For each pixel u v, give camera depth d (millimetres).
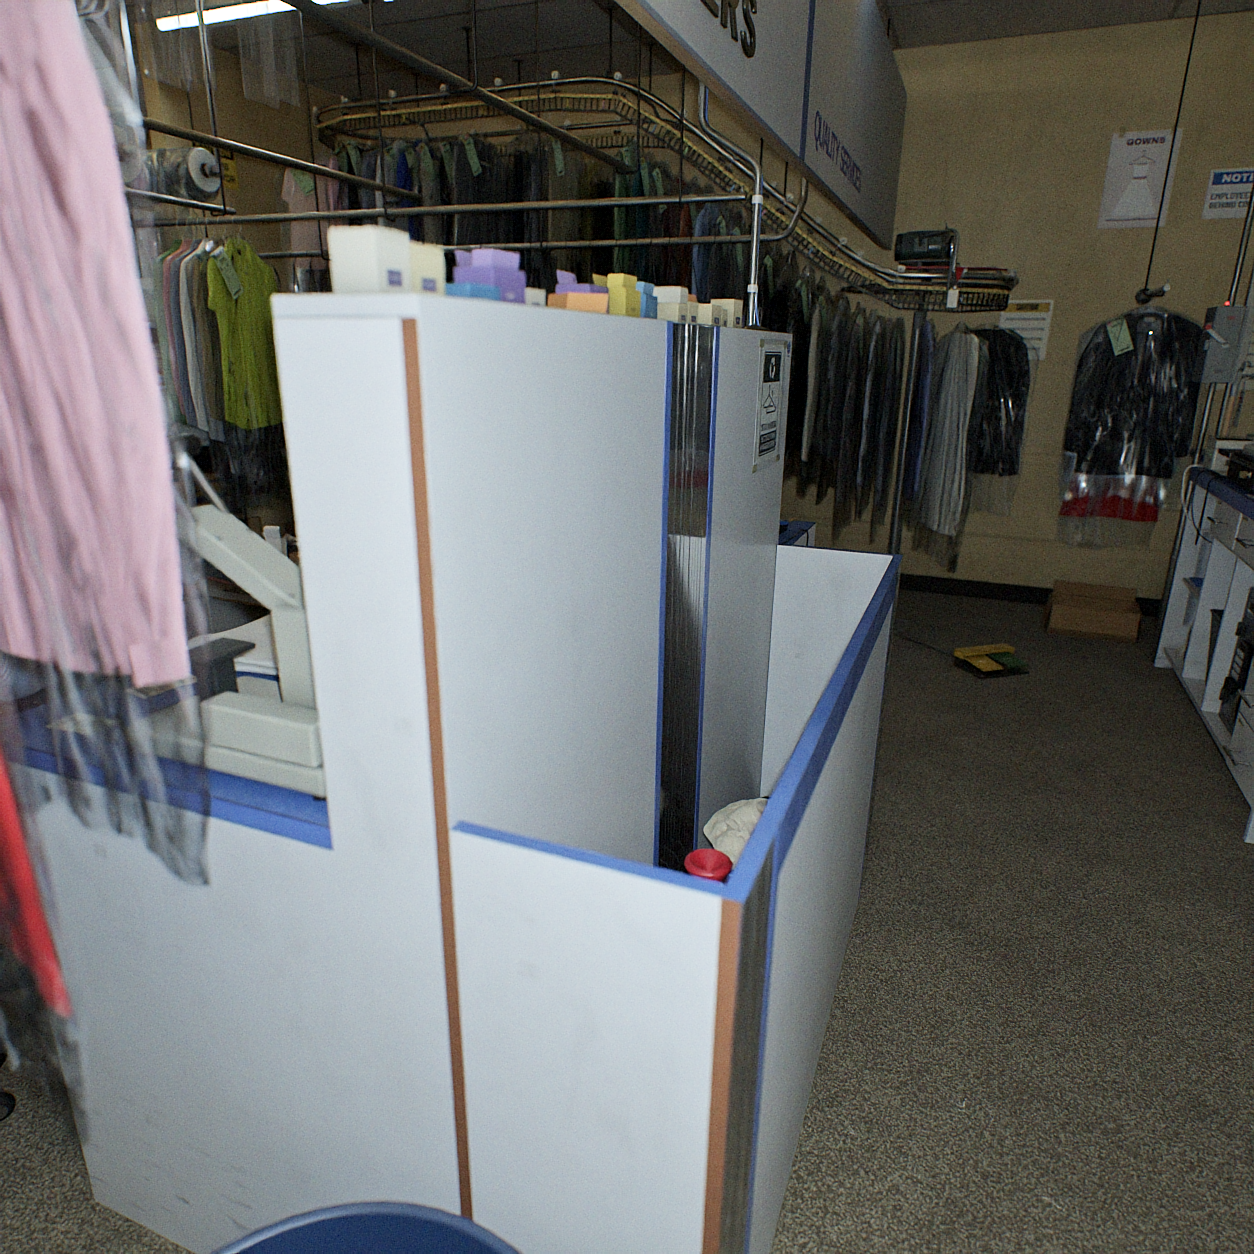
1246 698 2571
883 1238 1384
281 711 996
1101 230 4313
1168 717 3403
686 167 4977
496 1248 967
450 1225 993
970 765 2983
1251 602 2987
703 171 3851
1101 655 4100
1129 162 4190
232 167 4717
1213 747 3146
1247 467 3029
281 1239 985
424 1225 1002
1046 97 4242
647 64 4704
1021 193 4396
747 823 1601
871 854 2445
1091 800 2758
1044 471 4724
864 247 4743
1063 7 3859
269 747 992
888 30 4033
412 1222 1005
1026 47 4215
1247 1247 1377
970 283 3660
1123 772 2947
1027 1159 1523
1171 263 4244
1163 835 2562
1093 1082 1686
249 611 3707
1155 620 4657
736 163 3779
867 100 3397
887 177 4188
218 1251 957
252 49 4549
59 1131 1552
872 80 3443
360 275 774
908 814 2660
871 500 5121
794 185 4788
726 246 3836
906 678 3776
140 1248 1353
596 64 4714
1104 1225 1409
